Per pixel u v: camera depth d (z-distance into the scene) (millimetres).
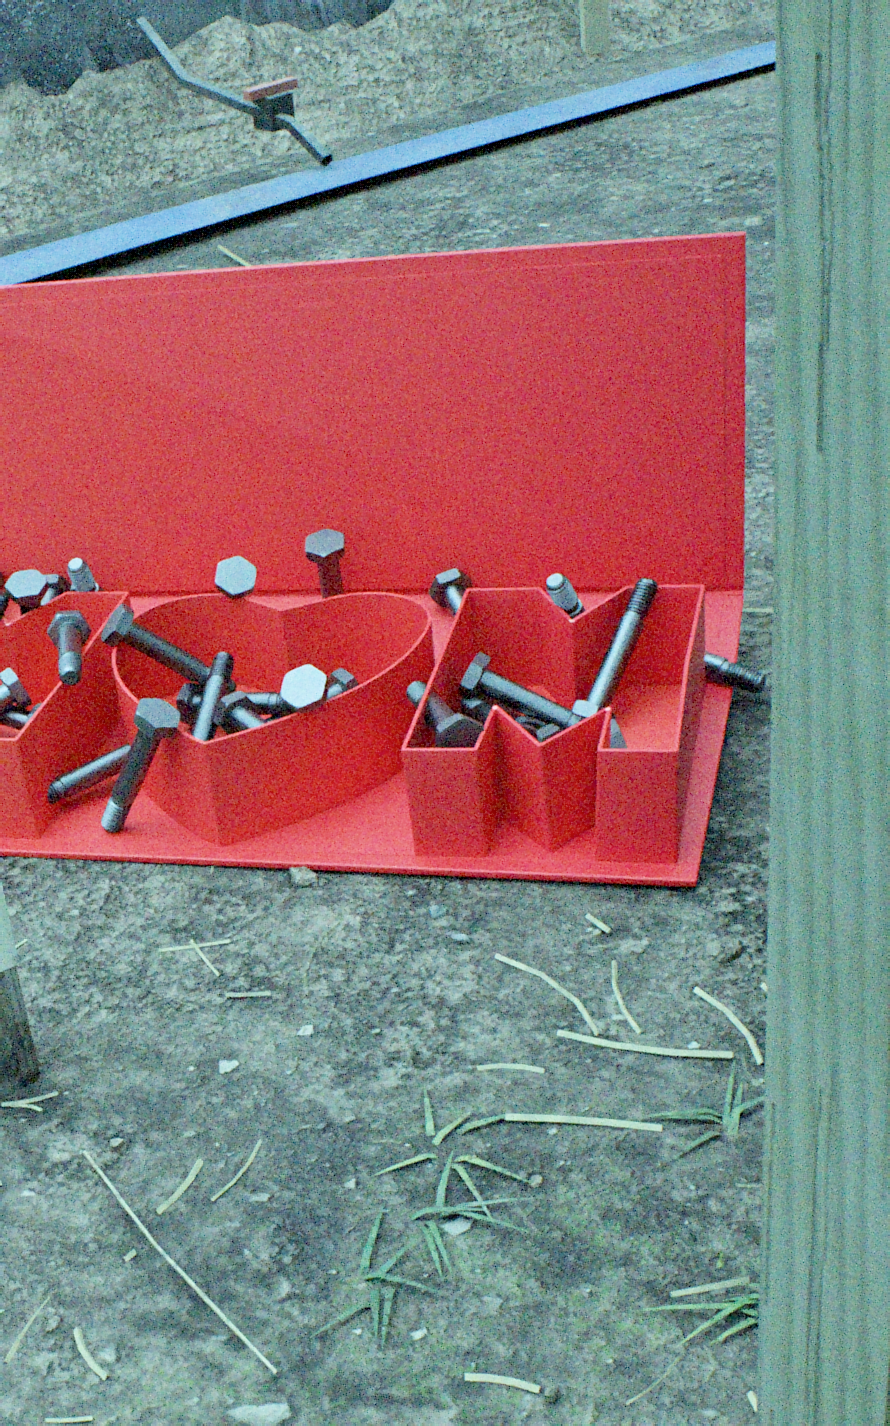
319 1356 708
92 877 1009
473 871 943
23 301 1150
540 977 872
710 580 1081
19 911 994
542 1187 760
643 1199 744
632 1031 828
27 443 1194
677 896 905
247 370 1121
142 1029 893
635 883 915
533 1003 857
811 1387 353
